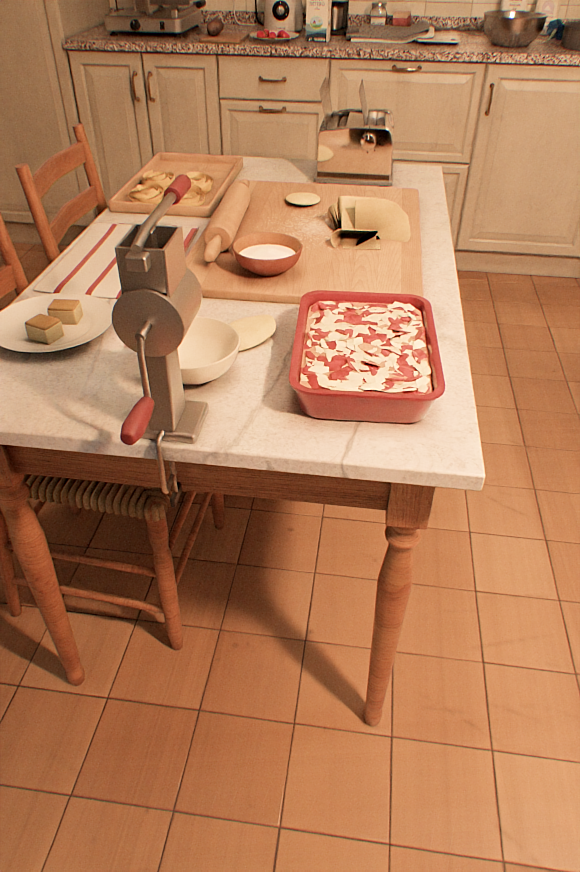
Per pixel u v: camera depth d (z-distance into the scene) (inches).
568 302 111.88
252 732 53.05
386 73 101.43
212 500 67.63
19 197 122.16
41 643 59.35
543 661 58.25
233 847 46.54
